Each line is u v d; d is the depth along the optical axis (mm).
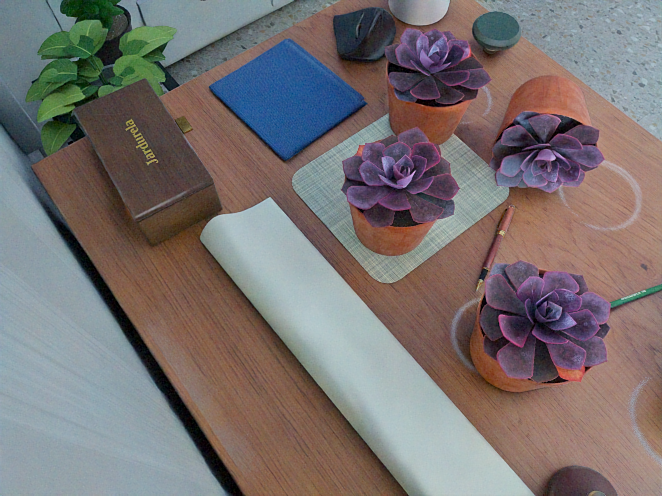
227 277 647
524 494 527
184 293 637
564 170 650
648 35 1990
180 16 1702
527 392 586
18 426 184
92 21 863
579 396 584
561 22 2020
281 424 570
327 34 832
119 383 404
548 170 642
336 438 564
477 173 713
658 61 1931
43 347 275
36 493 164
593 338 510
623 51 1953
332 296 622
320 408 578
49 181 708
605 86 1876
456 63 642
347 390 546
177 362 600
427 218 563
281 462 553
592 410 578
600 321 512
